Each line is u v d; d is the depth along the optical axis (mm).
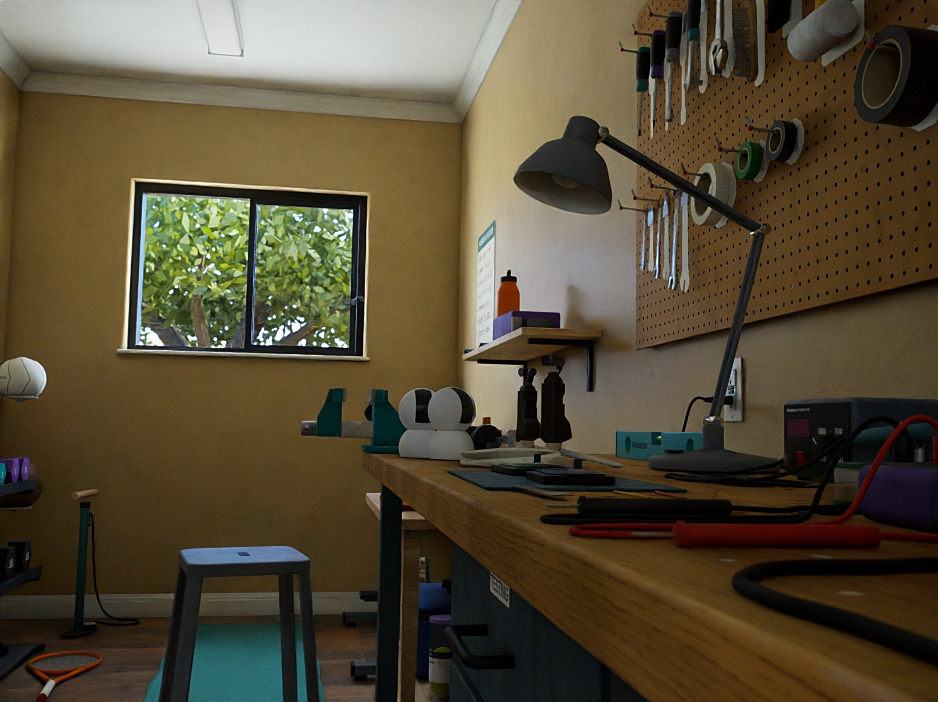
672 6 1993
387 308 4949
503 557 538
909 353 1199
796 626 241
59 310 4676
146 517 4666
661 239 2011
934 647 201
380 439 1848
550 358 1345
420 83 4753
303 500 4798
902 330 1215
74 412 4649
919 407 964
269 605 4715
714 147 1756
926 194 1139
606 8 2544
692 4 1814
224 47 4200
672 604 287
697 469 1178
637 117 2191
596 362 2526
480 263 4366
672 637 286
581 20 2788
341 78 4707
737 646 243
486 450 1210
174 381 4740
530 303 3331
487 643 723
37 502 4588
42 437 4615
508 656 629
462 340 4847
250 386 4800
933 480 480
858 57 1293
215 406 4763
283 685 2349
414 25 4073
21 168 4700
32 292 4661
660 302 2004
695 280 1823
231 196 4938
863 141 1274
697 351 1862
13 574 3638
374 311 4936
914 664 203
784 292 1475
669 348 2009
